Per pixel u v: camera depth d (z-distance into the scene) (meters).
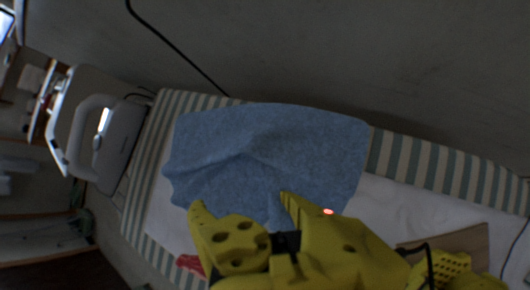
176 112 0.331
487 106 0.183
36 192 1.442
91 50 0.467
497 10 0.072
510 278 0.106
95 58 0.554
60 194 1.783
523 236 0.112
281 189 0.219
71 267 1.157
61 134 0.377
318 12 0.175
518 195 0.129
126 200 0.339
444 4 0.101
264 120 0.260
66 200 1.876
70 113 0.392
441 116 0.277
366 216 0.196
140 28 0.292
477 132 0.260
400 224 0.181
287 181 0.223
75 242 1.491
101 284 1.207
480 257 0.130
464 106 0.215
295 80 0.363
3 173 0.937
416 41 0.157
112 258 1.534
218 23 0.241
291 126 0.242
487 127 0.227
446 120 0.281
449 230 0.159
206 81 0.535
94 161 0.316
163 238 0.284
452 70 0.167
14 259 0.722
